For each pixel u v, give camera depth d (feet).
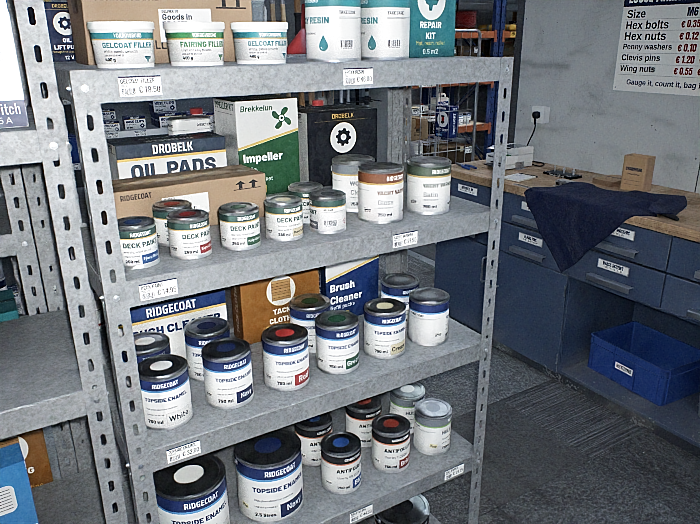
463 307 11.077
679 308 7.568
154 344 4.354
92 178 3.210
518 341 10.050
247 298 5.041
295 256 3.992
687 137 8.918
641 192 8.502
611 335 9.615
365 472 5.353
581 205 8.433
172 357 4.174
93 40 3.305
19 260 4.416
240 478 4.764
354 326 4.643
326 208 4.221
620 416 8.867
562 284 9.053
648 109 9.340
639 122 9.502
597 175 10.074
